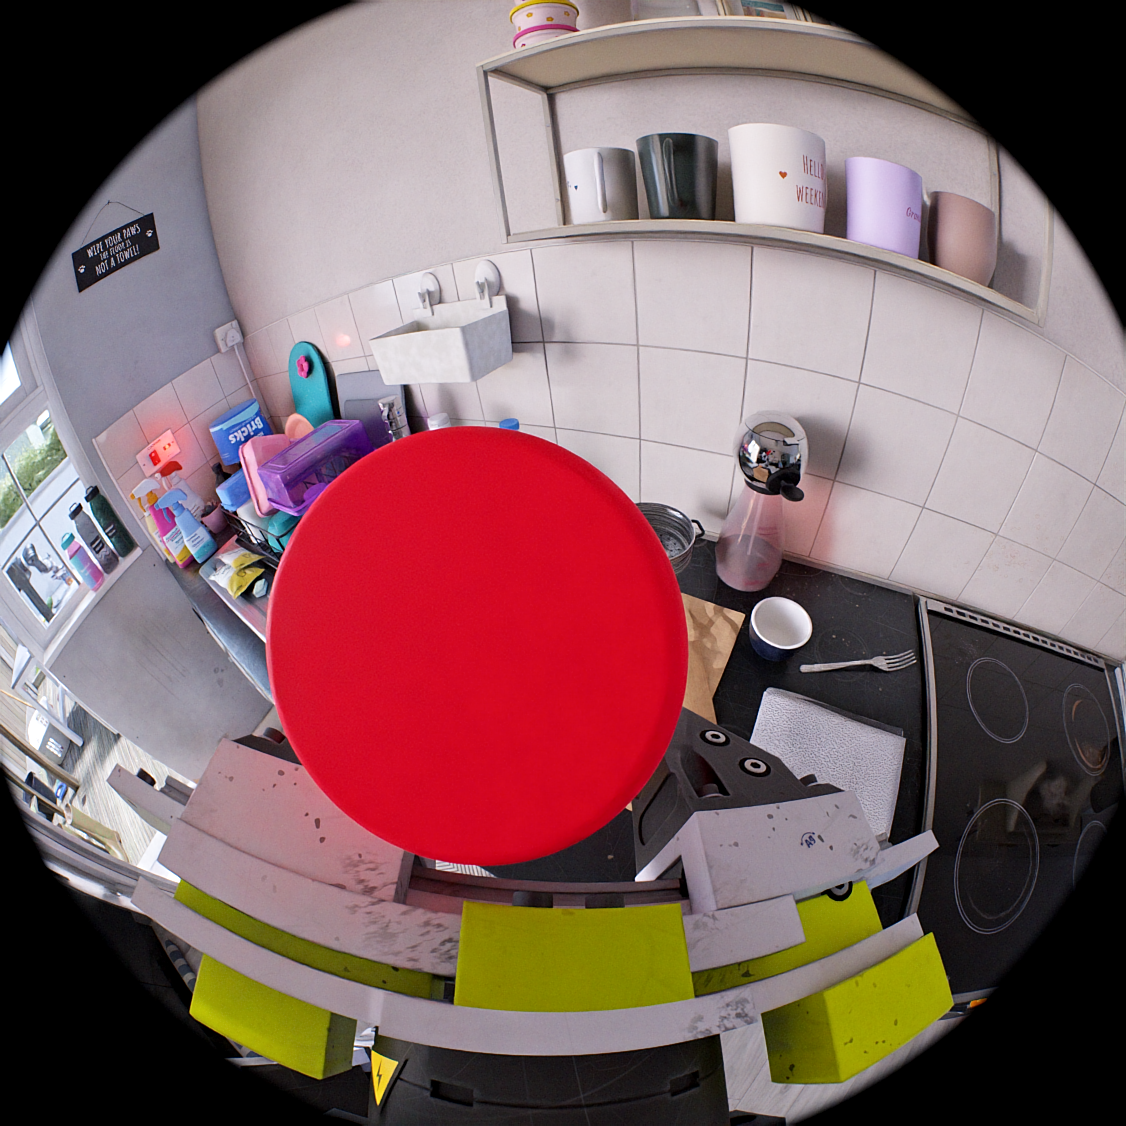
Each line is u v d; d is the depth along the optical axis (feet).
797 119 0.696
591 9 0.518
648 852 0.264
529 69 0.715
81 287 1.051
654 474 2.180
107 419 1.932
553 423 2.254
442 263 1.788
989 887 0.606
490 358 1.820
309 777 0.185
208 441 3.104
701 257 1.308
